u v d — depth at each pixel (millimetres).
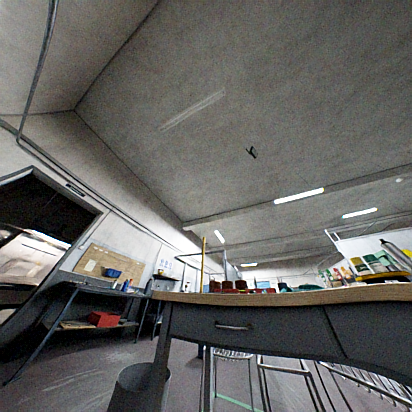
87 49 1321
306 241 6797
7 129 1378
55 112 1940
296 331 283
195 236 6516
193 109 1610
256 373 1149
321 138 2513
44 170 1683
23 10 873
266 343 293
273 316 329
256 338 310
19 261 3025
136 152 3063
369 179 2997
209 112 2327
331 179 3351
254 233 6205
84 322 1474
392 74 1611
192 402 768
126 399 376
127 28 1373
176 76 1902
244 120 2400
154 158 3187
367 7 1259
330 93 1879
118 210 2826
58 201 4374
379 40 1405
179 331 406
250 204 4452
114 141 2836
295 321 298
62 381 835
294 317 306
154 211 4044
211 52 1648
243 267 10923
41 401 717
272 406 755
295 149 2778
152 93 2099
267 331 311
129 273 2628
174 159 3191
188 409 714
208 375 565
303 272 8541
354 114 2062
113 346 1529
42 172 1652
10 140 1384
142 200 3662
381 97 1813
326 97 1934
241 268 10942
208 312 414
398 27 1350
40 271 3376
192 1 1274
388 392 442
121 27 1319
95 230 2241
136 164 3348
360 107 1961
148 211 3782
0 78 1092
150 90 2061
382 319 225
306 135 2505
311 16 1301
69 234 4473
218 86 1994
